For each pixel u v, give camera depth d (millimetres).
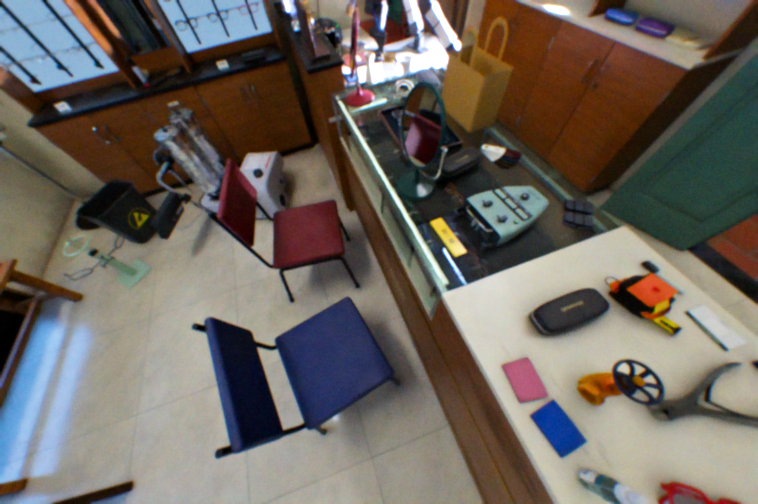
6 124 1876
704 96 1295
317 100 1420
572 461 446
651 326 545
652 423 462
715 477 418
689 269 1499
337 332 1073
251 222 1167
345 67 1662
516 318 583
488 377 528
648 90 1279
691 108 1351
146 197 2369
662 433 453
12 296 1801
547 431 464
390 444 1209
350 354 1021
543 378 516
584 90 1552
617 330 548
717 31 1189
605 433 461
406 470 1154
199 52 1866
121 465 1277
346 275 1715
